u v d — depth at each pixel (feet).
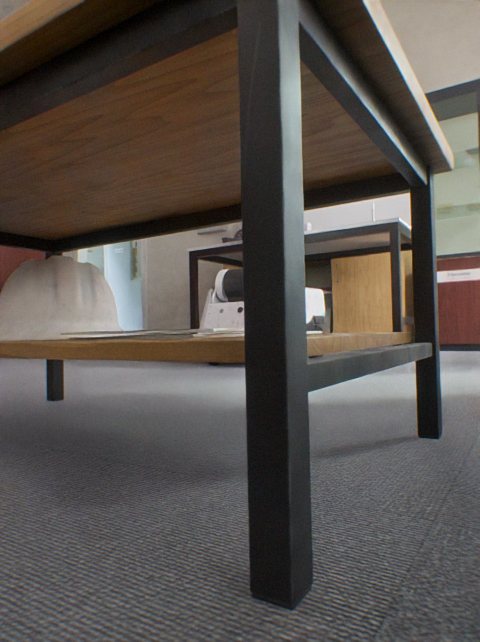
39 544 1.185
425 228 2.242
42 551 1.146
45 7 1.169
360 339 1.622
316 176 2.370
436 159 2.167
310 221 11.052
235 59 1.337
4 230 3.420
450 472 1.700
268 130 0.913
